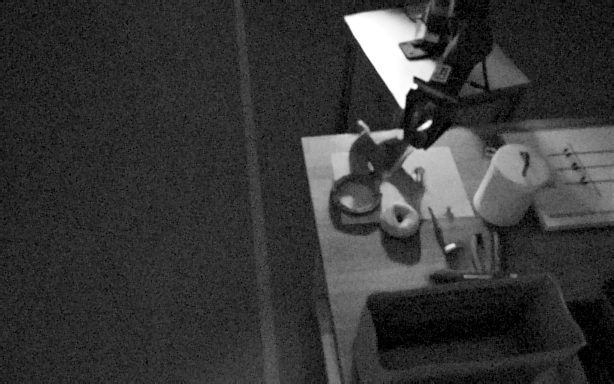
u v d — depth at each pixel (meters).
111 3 3.122
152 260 2.005
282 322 1.862
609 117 1.293
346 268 0.991
